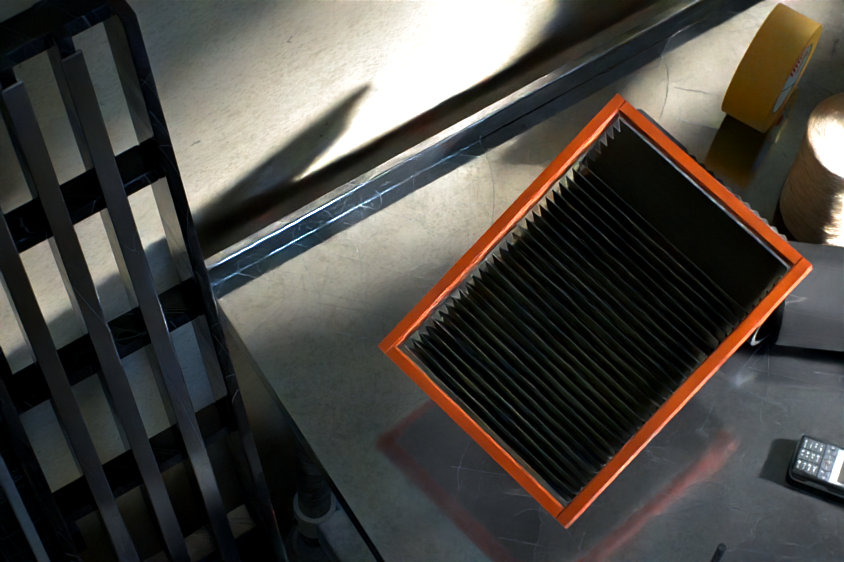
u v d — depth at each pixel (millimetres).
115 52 1629
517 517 2099
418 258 2212
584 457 2014
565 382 2025
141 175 1712
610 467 1965
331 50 2047
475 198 2242
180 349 2413
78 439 1880
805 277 2103
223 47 1930
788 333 2119
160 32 1850
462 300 2069
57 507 1922
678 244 2024
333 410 2140
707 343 1991
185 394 1922
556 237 2042
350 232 2222
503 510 2102
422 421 2138
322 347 2168
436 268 2208
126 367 2371
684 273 2008
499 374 2041
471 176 2253
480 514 2099
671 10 2297
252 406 2676
